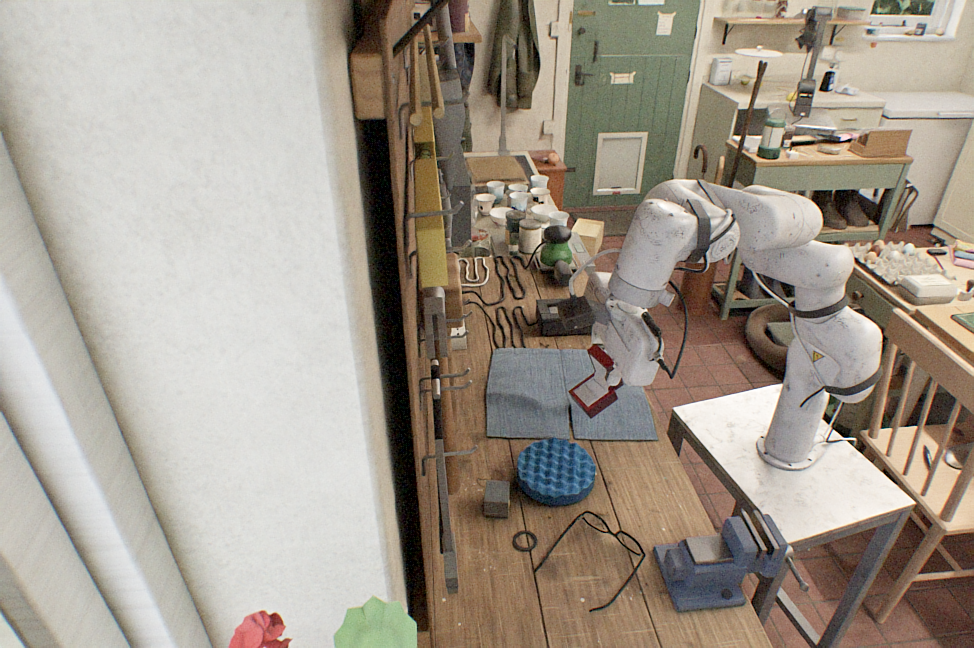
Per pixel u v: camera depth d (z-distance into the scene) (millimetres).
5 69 296
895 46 4306
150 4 288
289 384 412
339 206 352
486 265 1955
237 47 302
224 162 331
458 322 862
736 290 3564
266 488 460
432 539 1080
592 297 958
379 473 472
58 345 350
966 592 1977
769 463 1401
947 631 1867
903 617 1908
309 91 317
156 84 307
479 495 1165
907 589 1991
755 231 925
